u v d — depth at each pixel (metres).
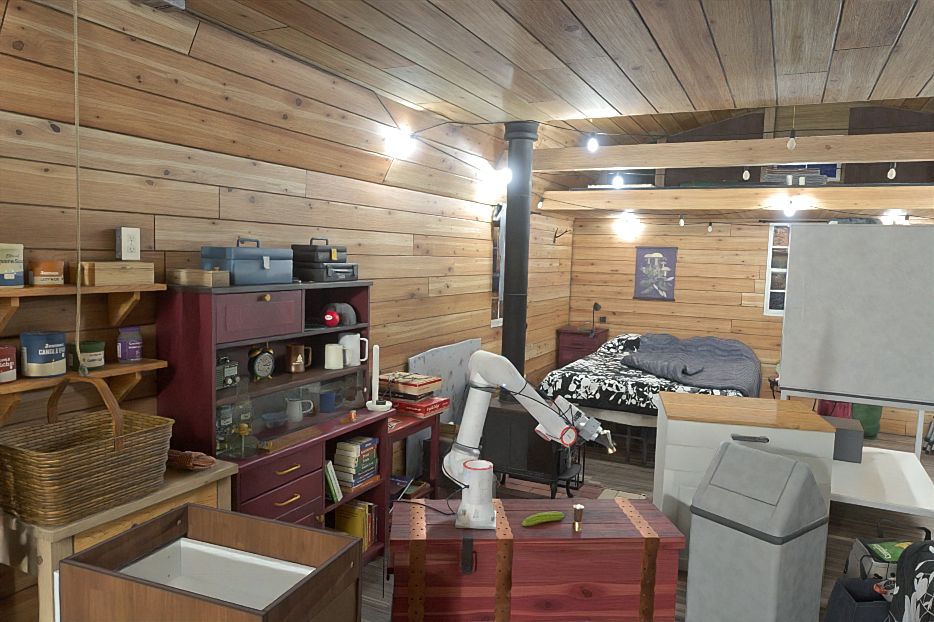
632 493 4.292
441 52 2.611
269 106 2.808
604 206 5.791
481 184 4.881
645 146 4.439
